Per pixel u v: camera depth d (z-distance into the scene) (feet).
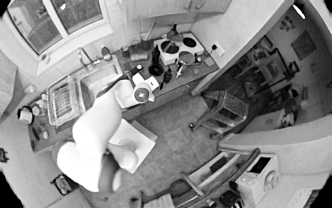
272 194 1.376
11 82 0.715
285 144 1.837
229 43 2.852
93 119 0.779
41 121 2.088
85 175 0.538
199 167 5.179
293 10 2.611
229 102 3.896
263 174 1.827
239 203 1.763
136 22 2.707
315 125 1.014
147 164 4.913
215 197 2.235
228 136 5.644
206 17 3.085
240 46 2.551
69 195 2.449
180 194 3.971
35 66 1.760
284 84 6.440
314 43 2.124
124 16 1.580
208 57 3.778
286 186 1.145
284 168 1.740
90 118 0.771
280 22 4.449
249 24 1.950
